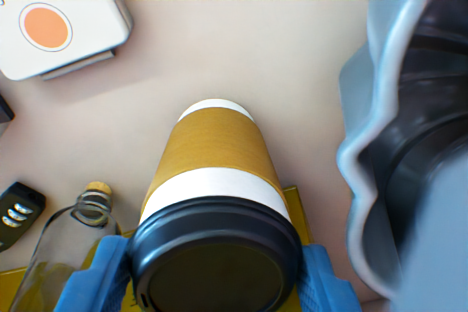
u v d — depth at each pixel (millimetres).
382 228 207
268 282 162
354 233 159
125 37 191
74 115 230
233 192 154
